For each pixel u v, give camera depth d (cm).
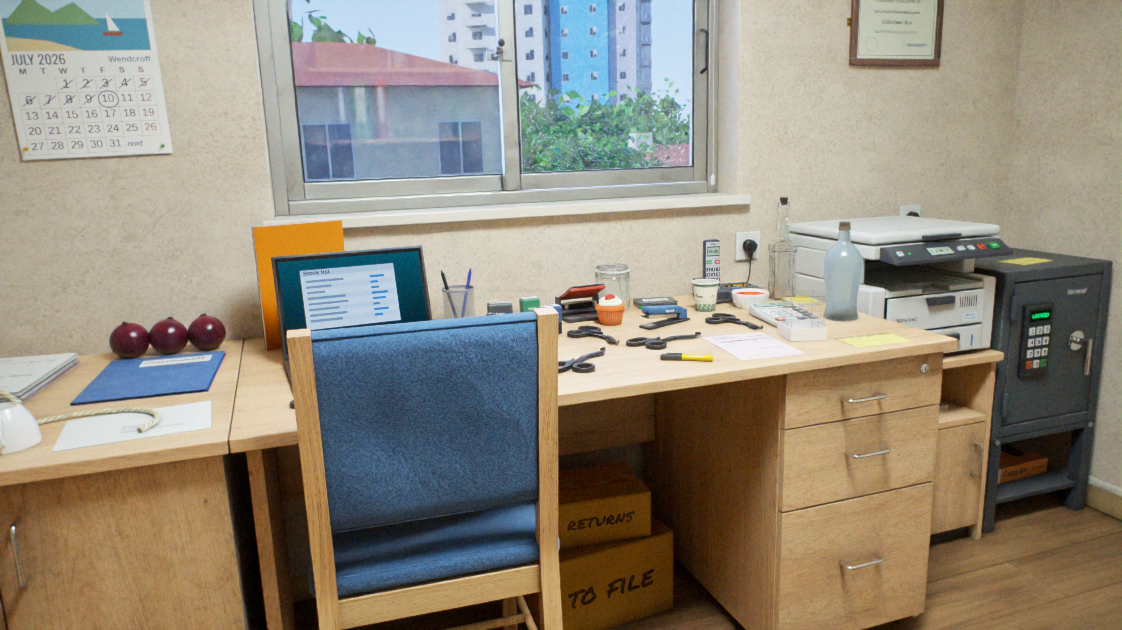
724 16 234.9
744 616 192.5
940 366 180.3
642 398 227.3
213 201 190.2
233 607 136.1
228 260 193.8
